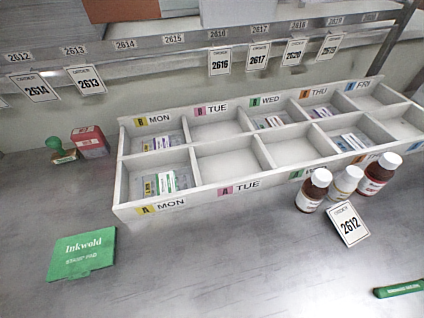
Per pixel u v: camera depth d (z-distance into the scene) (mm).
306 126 533
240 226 405
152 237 393
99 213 429
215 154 523
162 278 346
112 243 373
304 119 553
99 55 535
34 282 346
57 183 483
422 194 442
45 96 455
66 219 422
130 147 550
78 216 426
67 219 422
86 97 559
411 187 455
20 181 490
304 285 335
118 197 392
